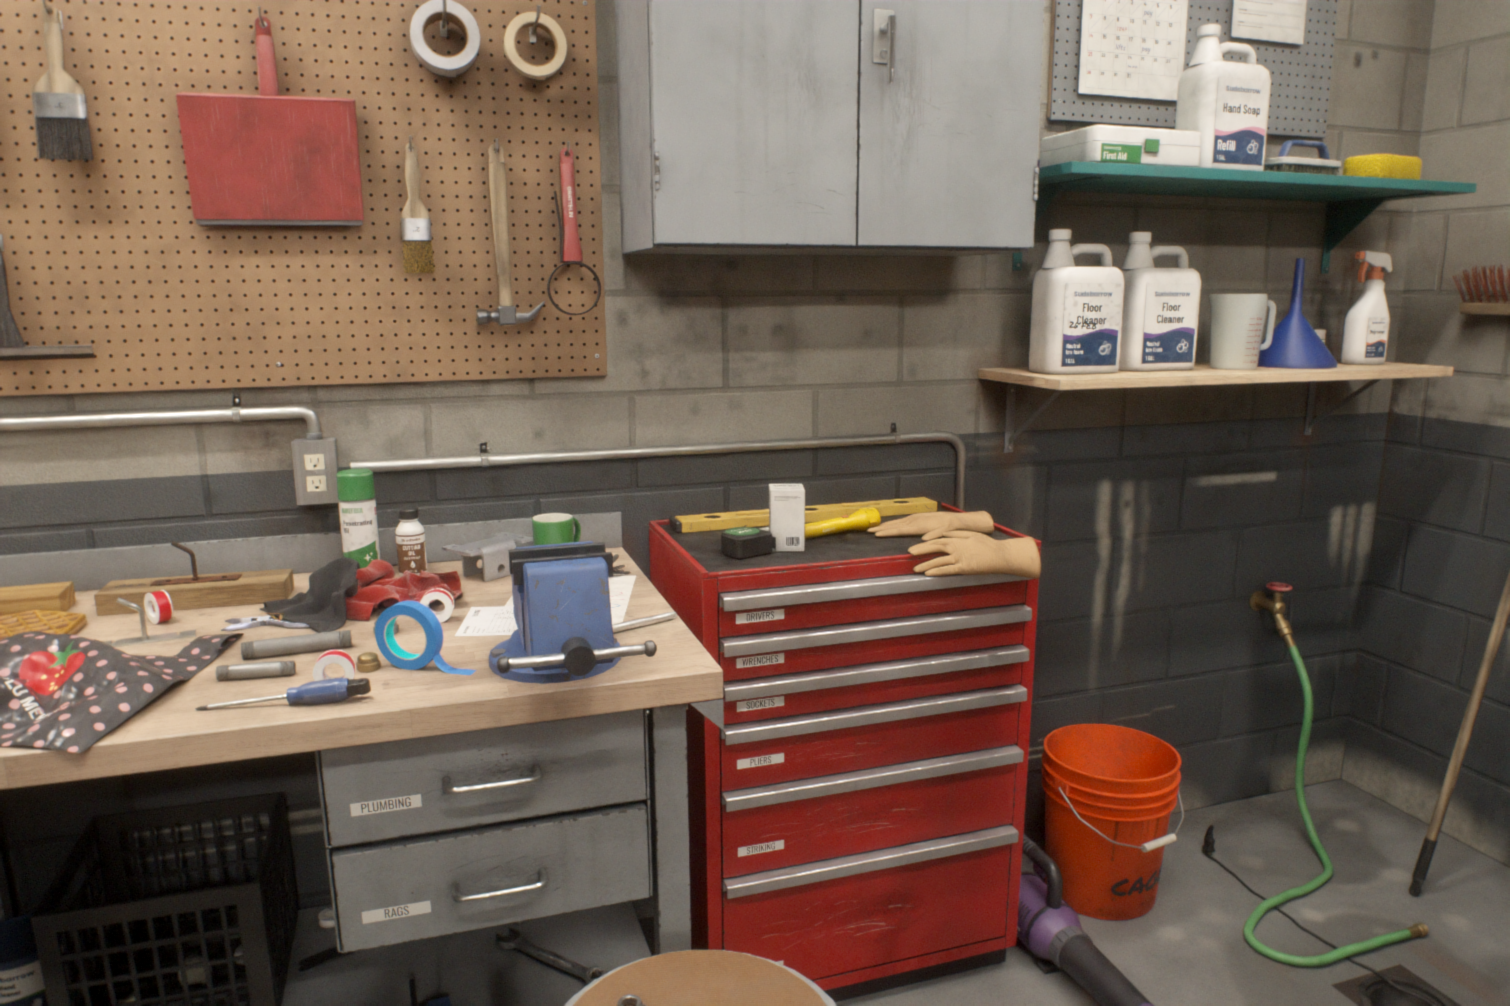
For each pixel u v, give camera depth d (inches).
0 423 67.62
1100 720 103.89
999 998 81.12
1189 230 95.37
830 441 87.08
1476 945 86.55
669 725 57.54
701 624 69.69
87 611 66.82
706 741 71.19
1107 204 92.04
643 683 54.83
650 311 80.98
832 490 89.14
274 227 70.61
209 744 48.41
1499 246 95.18
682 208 68.36
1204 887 96.04
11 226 65.67
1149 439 98.73
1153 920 91.05
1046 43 86.99
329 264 72.20
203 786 77.47
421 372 75.65
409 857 53.90
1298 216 99.06
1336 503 108.20
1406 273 104.71
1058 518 97.22
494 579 74.17
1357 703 114.25
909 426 90.25
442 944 75.52
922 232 74.16
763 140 69.15
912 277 87.46
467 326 76.02
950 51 72.04
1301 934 88.65
